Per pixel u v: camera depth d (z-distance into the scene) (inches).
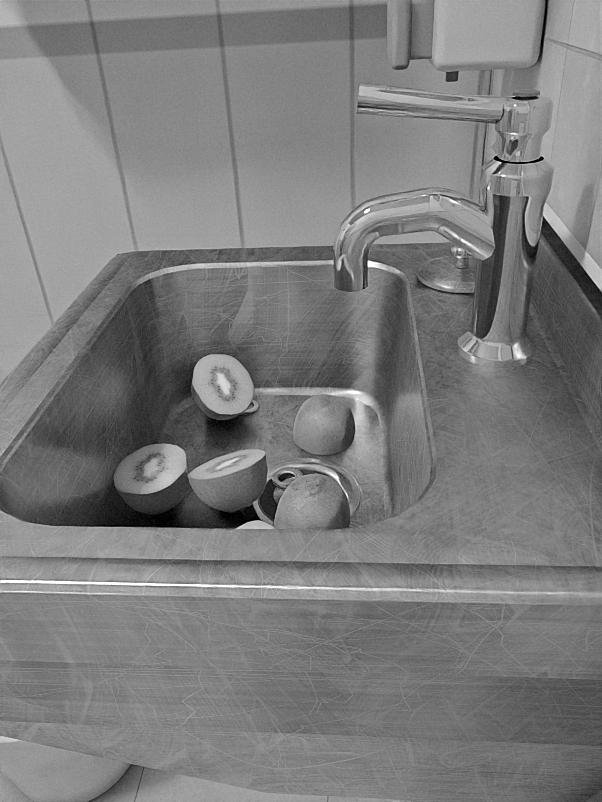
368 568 10.38
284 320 23.00
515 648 10.35
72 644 11.15
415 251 22.25
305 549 10.87
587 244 14.65
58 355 17.23
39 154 30.01
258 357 23.74
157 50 27.32
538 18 17.67
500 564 10.36
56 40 27.40
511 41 17.98
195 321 23.20
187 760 14.65
